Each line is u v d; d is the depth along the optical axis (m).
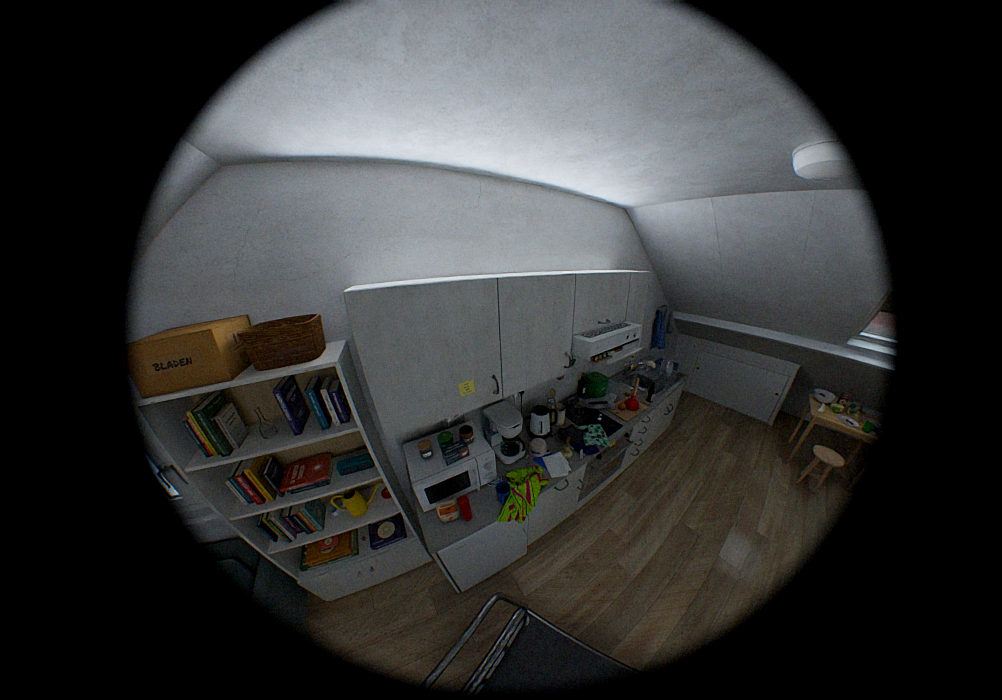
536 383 1.238
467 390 1.001
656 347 2.888
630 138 0.681
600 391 1.908
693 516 1.447
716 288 1.929
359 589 0.983
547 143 0.764
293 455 0.896
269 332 0.595
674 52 0.288
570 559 1.295
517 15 0.249
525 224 1.298
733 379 2.664
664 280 2.356
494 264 1.262
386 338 0.756
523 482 1.142
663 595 0.952
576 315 1.269
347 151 0.677
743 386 2.564
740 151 0.611
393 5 0.203
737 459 1.894
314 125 0.483
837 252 0.846
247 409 0.747
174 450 0.448
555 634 0.727
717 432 2.340
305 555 0.877
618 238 1.814
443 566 0.913
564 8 0.231
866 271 0.762
